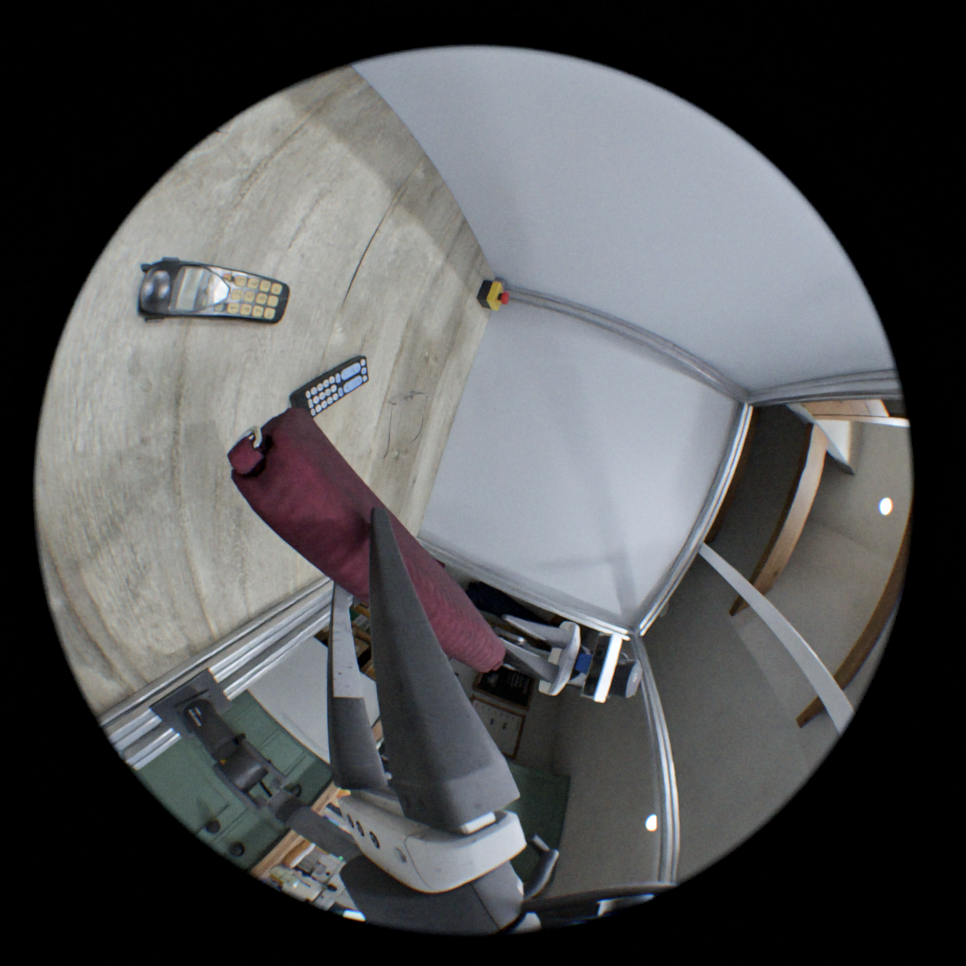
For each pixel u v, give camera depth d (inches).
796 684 8.94
